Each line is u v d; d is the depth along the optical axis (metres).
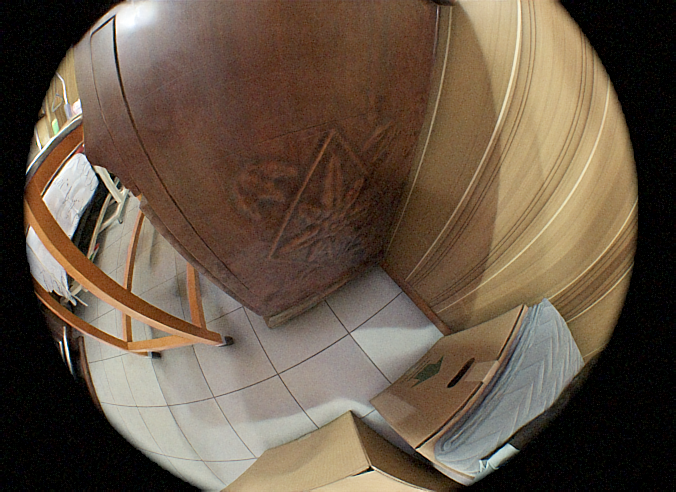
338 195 0.313
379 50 0.182
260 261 0.313
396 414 0.233
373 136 0.275
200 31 0.079
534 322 0.154
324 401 0.413
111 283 0.149
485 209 0.303
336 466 0.101
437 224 0.438
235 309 0.635
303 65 0.155
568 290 0.129
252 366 0.486
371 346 0.554
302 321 0.623
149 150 0.114
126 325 0.319
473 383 0.163
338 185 0.297
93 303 0.406
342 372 0.491
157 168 0.129
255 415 0.346
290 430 0.319
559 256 0.158
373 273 0.757
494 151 0.243
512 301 0.275
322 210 0.319
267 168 0.207
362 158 0.297
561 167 0.131
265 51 0.126
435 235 0.458
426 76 0.255
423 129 0.361
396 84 0.235
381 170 0.351
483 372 0.168
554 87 0.087
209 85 0.118
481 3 0.097
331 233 0.377
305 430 0.324
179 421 0.212
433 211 0.435
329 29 0.137
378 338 0.573
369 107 0.239
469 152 0.291
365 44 0.168
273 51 0.130
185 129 0.129
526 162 0.193
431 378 0.301
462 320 0.450
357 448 0.147
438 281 0.505
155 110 0.098
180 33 0.069
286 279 0.399
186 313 0.587
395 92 0.245
